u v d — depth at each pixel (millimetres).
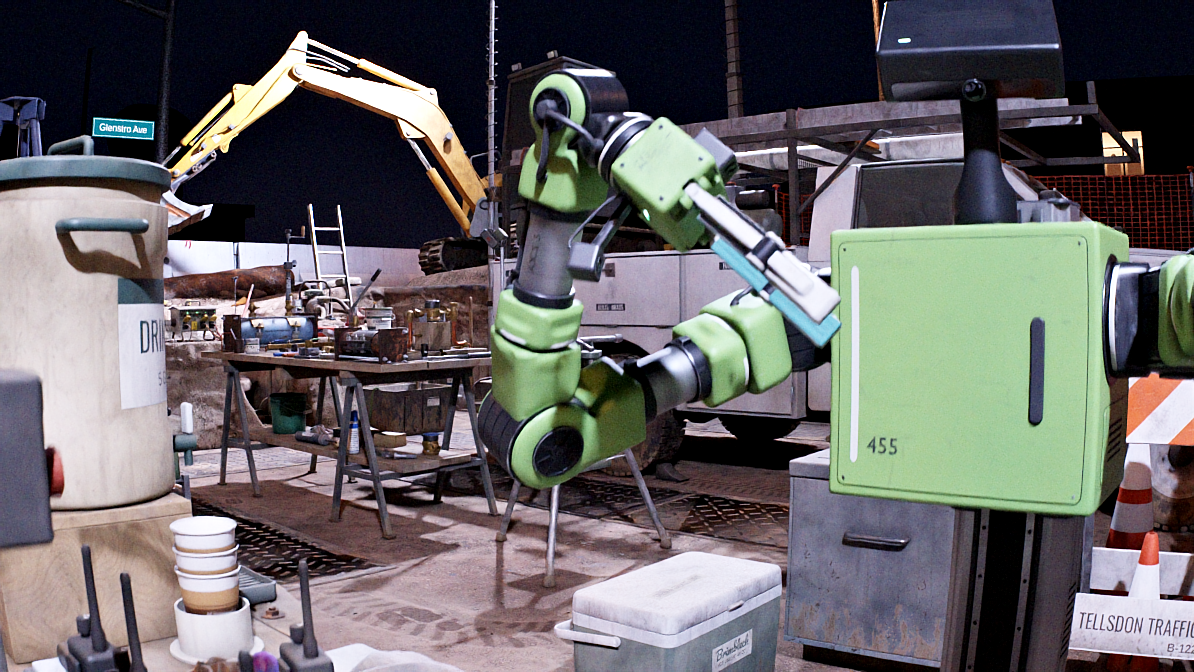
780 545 4284
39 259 1044
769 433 7374
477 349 5079
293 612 1302
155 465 1171
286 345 5616
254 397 8637
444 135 11269
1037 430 786
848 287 923
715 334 970
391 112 10998
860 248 912
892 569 2547
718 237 759
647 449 6009
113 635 1081
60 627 1022
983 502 825
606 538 4548
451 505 5310
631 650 2316
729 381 973
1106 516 4300
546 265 817
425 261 11646
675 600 2368
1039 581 963
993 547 1006
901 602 2524
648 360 959
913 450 876
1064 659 995
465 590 3687
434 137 11213
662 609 2298
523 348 839
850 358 923
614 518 4943
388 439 5216
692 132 5994
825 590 2693
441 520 4933
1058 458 771
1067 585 958
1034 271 786
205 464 6418
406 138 11152
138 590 1115
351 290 11465
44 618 1006
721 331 971
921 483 869
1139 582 2298
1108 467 794
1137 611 2108
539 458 872
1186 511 3767
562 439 877
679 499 5406
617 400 908
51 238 1044
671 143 703
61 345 1059
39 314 1046
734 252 753
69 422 1064
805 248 5341
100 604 1070
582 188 785
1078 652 2590
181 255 13462
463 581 3815
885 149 6425
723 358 955
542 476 886
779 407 5331
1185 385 2185
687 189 695
